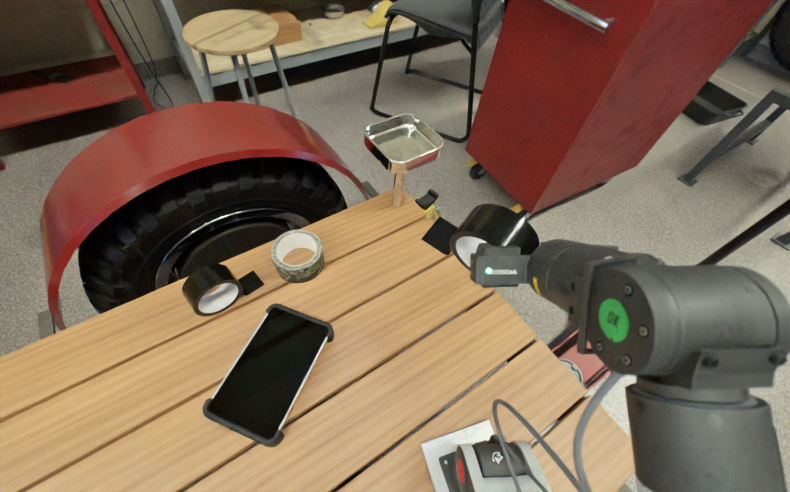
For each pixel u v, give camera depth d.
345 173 0.898
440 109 2.126
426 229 0.865
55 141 1.764
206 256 0.880
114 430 0.575
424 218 0.901
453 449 0.576
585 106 1.070
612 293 0.190
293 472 0.556
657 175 1.878
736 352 0.158
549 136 1.225
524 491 0.400
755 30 2.723
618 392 1.192
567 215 1.666
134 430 0.590
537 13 1.096
